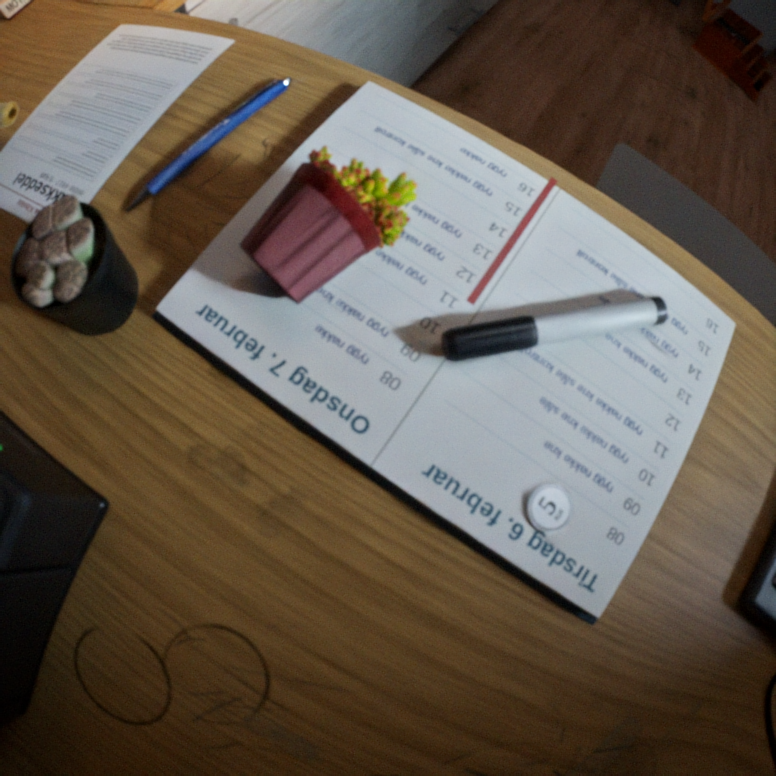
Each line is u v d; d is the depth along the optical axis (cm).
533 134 121.7
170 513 26.4
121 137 32.0
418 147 30.9
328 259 24.8
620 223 31.8
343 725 24.1
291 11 58.0
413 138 31.0
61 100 33.1
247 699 24.2
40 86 33.9
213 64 33.9
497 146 32.8
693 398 27.8
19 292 23.1
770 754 23.1
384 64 94.1
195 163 31.6
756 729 23.4
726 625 25.7
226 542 26.2
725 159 126.1
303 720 24.1
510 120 122.5
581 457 26.7
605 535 25.8
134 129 32.2
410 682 24.9
